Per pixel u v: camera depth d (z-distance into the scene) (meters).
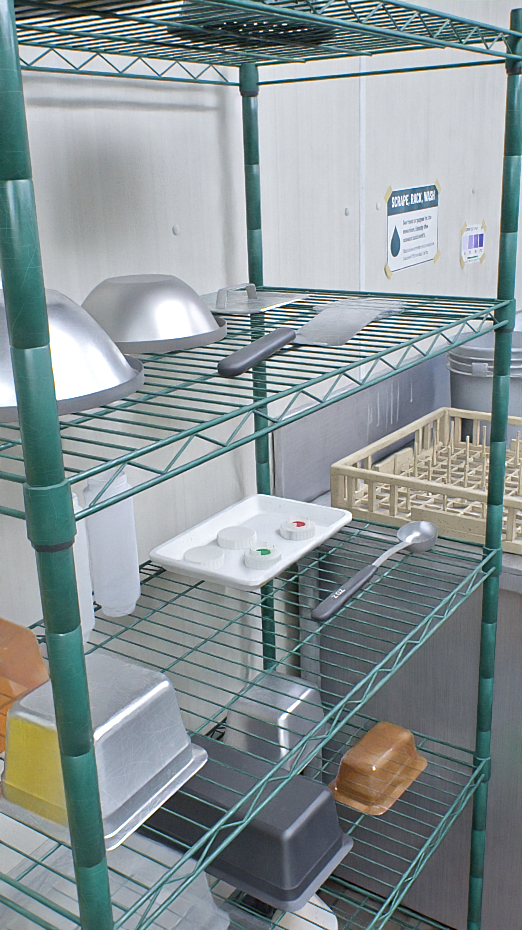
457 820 1.813
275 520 1.535
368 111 1.848
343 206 1.822
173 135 1.372
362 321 1.064
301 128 1.655
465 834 1.811
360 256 1.907
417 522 1.428
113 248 1.303
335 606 1.213
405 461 1.987
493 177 2.460
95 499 0.638
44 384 0.578
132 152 1.305
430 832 1.860
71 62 1.187
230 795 1.303
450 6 2.086
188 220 1.431
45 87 1.158
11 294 0.558
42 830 0.837
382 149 1.921
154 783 0.874
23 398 0.579
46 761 0.837
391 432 2.112
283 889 1.233
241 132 1.510
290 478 1.763
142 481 1.434
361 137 1.836
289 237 1.677
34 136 1.156
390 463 1.930
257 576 1.268
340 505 1.763
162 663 1.550
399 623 1.756
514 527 1.565
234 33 1.034
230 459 1.626
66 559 0.618
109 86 1.249
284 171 1.631
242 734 1.529
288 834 1.228
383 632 1.784
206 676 1.667
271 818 1.255
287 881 1.232
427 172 2.117
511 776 1.712
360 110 1.817
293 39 1.140
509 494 1.808
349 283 1.890
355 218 1.869
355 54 1.310
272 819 1.253
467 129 2.270
